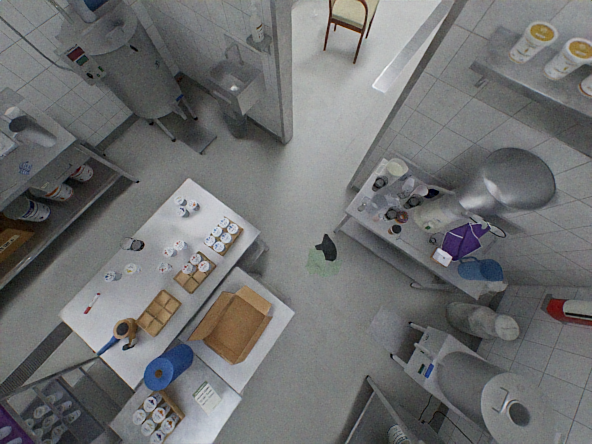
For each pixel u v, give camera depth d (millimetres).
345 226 2049
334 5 2514
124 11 1692
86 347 2019
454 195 1216
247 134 2593
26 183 1616
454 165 1374
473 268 1311
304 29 3012
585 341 1364
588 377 1259
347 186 2423
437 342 1583
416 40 2966
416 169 1547
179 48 2298
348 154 2525
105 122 2389
